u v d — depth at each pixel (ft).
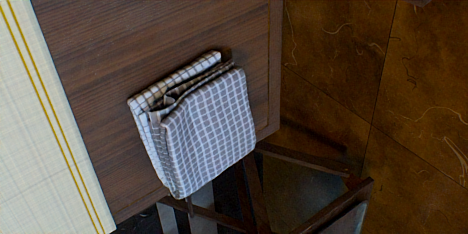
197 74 2.077
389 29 3.978
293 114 5.790
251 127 2.262
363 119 4.759
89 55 1.784
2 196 1.879
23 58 1.628
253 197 4.431
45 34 1.635
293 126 5.912
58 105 1.812
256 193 4.463
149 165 2.311
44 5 1.580
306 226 4.058
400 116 4.317
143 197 2.411
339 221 4.362
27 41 1.604
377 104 4.496
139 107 1.986
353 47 4.425
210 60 2.077
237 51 2.263
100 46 1.793
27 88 1.696
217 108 2.070
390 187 4.880
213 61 2.085
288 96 5.705
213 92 2.010
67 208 2.126
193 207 6.185
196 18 2.004
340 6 4.330
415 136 4.273
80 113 1.900
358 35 4.304
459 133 3.855
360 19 4.198
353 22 4.284
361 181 4.484
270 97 2.618
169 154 2.001
